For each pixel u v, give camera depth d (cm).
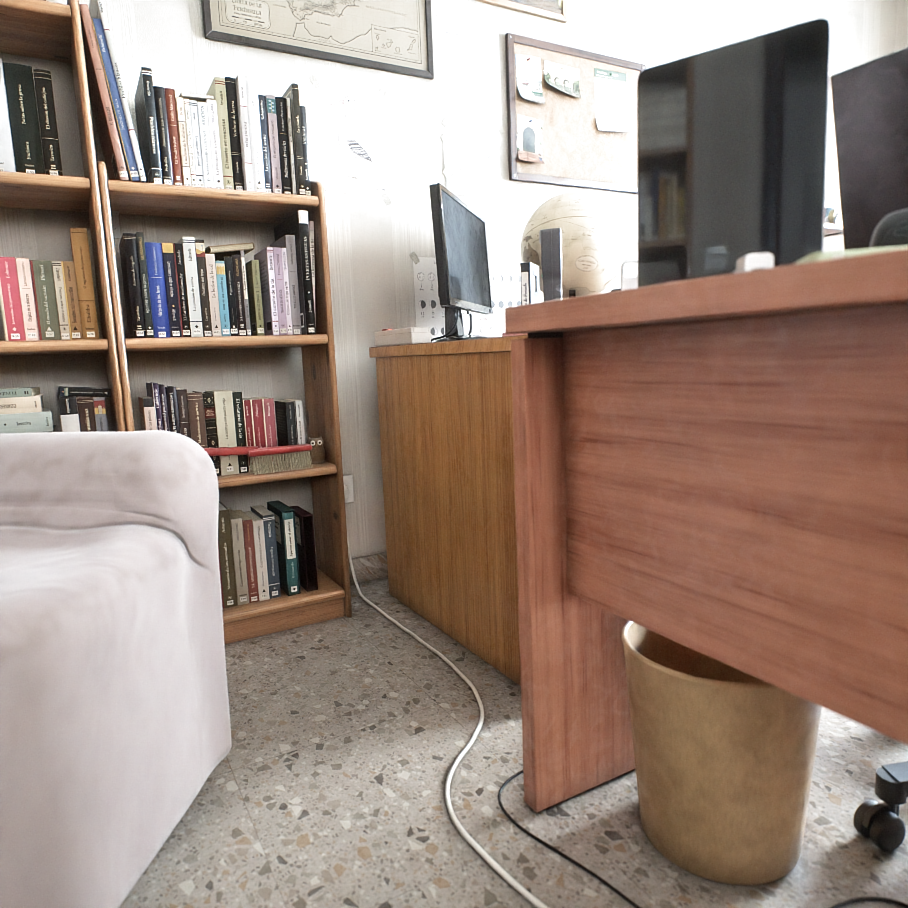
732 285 61.0
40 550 90.6
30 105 140.1
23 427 143.6
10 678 62.6
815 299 54.4
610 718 106.3
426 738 122.8
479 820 100.6
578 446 93.5
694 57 80.4
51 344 142.0
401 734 124.4
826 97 73.2
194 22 172.2
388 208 203.0
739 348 69.4
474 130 214.4
